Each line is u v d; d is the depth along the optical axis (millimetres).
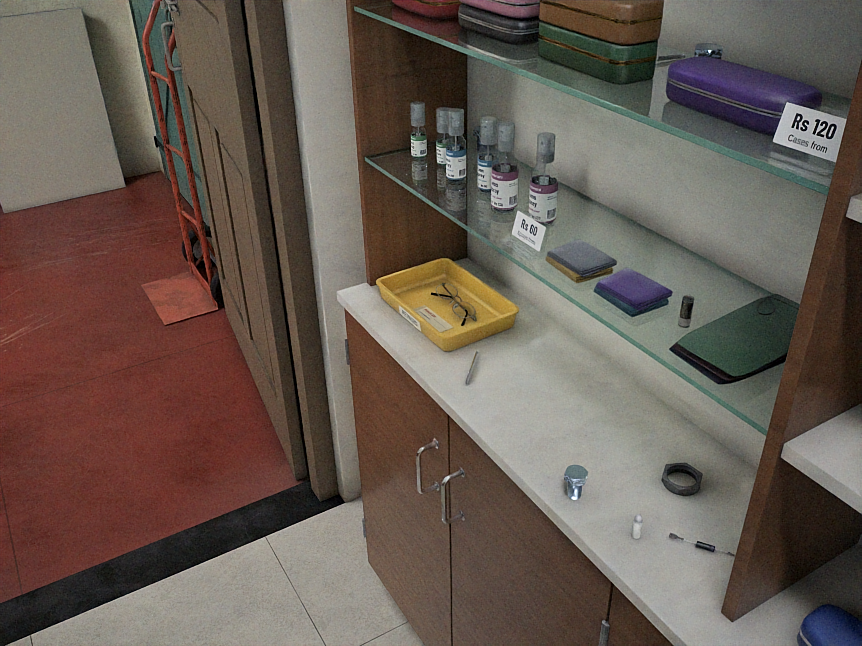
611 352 1364
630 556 1019
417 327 1464
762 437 1119
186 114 3552
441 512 1479
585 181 1292
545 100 1321
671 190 1134
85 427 2610
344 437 2183
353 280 1963
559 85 932
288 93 1707
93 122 4087
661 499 1101
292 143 1763
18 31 3771
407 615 1852
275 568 2106
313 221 1839
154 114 4171
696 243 1122
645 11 885
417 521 1607
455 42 1457
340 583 2060
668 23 1051
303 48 1638
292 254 1890
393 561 1825
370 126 1446
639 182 1185
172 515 2273
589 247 1111
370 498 1837
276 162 1764
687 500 1099
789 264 996
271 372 2344
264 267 1994
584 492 1116
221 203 2511
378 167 1428
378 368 1547
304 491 2342
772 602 955
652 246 1201
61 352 2979
